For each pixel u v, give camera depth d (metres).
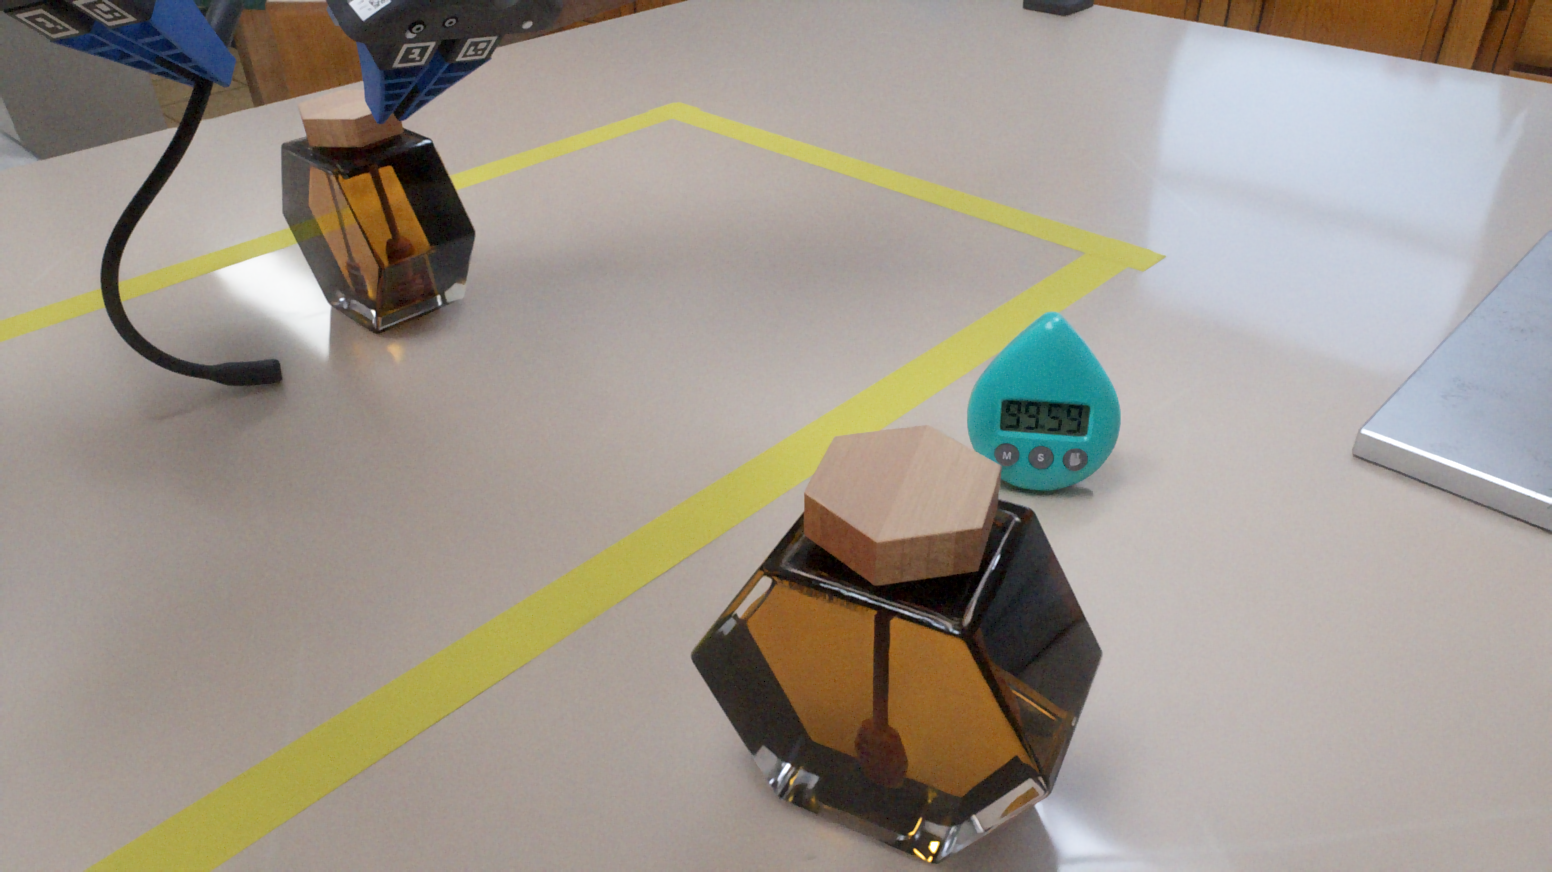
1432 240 0.737
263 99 2.115
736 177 0.861
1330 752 0.390
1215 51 1.119
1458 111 0.950
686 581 0.472
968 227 0.772
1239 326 0.646
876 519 0.302
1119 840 0.362
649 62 1.133
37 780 0.393
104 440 0.573
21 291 0.722
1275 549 0.481
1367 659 0.426
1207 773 0.384
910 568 0.302
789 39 1.194
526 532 0.503
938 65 1.100
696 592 0.467
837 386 0.601
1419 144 0.887
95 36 0.503
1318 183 0.824
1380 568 0.469
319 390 0.610
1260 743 0.394
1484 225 0.755
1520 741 0.392
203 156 0.929
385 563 0.487
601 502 0.520
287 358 0.640
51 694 0.427
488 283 0.716
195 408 0.597
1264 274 0.701
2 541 0.506
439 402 0.597
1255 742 0.394
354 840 0.369
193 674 0.434
